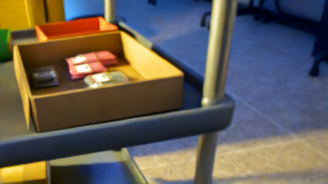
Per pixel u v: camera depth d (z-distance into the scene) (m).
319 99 1.609
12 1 0.983
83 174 0.959
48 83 0.571
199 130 0.439
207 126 0.439
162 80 0.450
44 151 0.406
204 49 2.346
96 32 0.738
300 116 1.484
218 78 0.427
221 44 0.406
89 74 0.589
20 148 0.397
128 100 0.449
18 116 0.494
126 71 0.613
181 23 2.997
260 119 1.483
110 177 0.940
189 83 0.546
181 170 1.210
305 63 2.011
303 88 1.722
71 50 0.656
